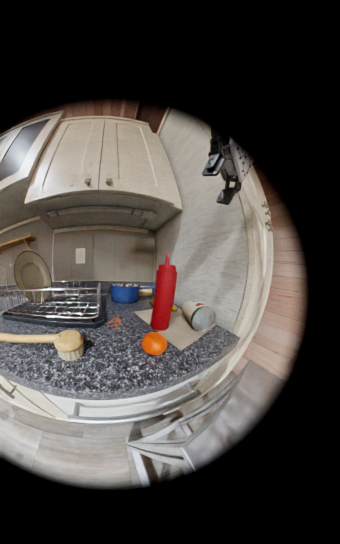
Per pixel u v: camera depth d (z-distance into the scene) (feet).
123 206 1.192
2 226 1.421
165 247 1.700
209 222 0.626
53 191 0.759
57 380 0.308
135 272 2.227
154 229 1.919
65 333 0.521
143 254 2.139
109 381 0.339
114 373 0.386
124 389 0.295
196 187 0.555
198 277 0.987
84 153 0.580
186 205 0.863
